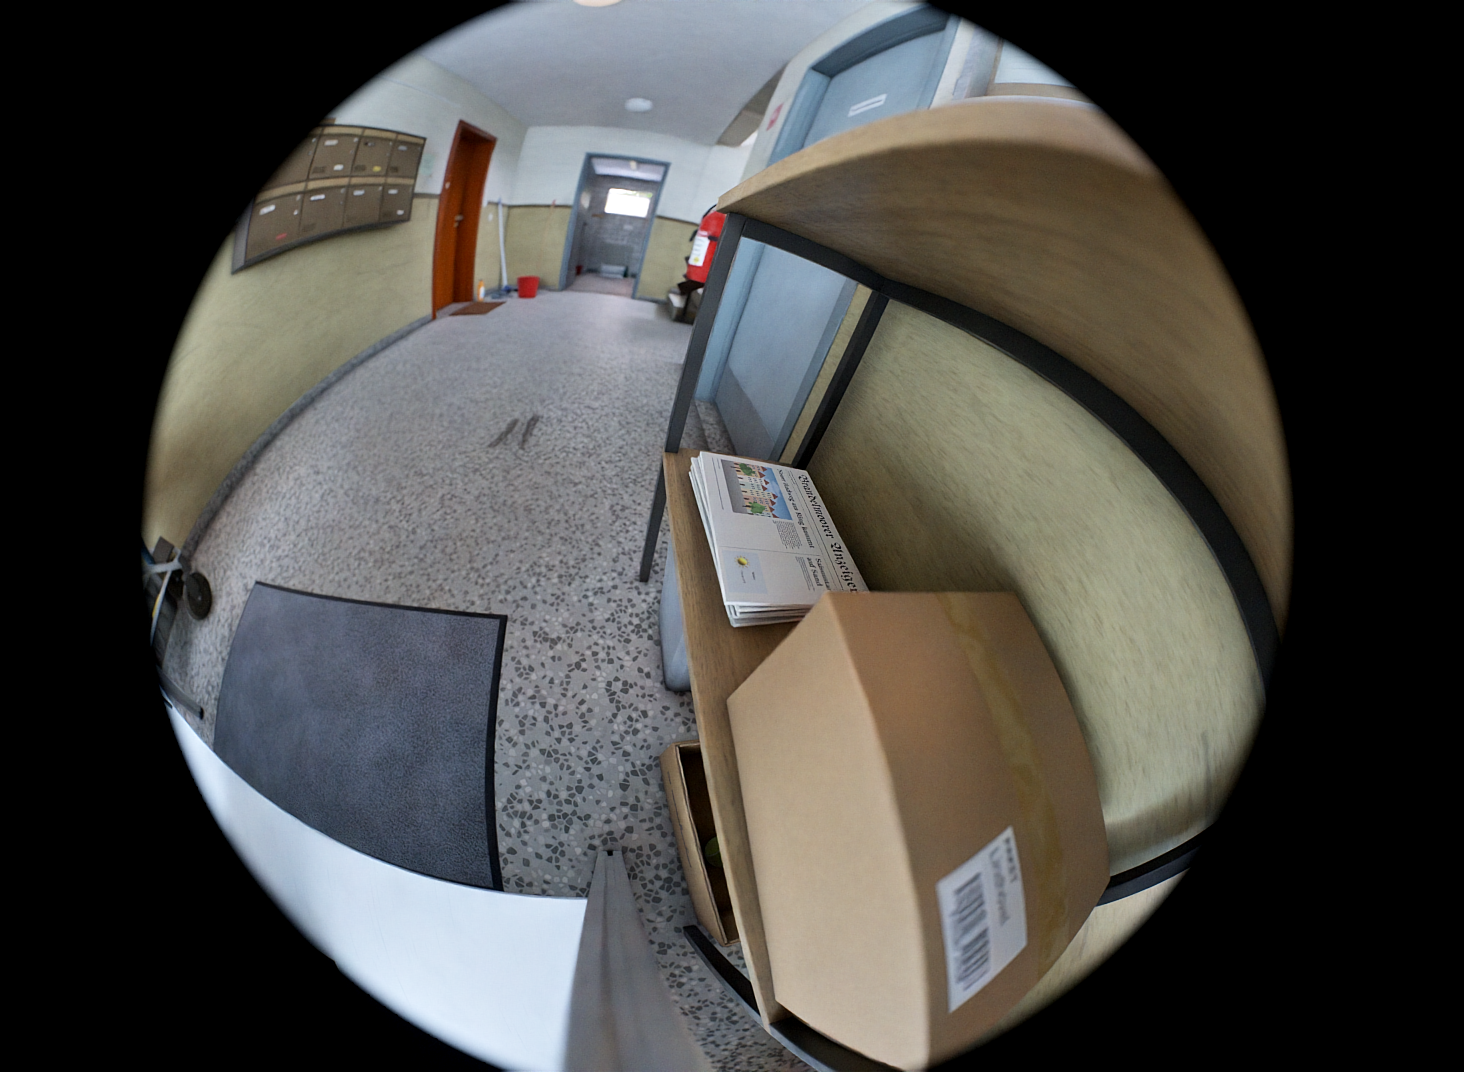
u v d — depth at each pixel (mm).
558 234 2974
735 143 2350
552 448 1174
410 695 483
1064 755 136
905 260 247
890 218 151
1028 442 273
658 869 430
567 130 1841
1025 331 215
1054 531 246
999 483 314
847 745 150
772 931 152
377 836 247
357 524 679
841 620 179
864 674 157
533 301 2930
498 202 2170
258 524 458
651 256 3500
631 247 5813
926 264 220
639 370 1929
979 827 100
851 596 194
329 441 824
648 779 556
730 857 215
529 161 2044
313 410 897
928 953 50
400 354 1478
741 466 553
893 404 483
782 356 1074
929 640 185
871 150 75
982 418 331
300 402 826
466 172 1461
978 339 318
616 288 4495
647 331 2689
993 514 322
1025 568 278
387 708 438
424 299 1800
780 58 560
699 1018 173
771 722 231
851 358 522
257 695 224
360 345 1233
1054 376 203
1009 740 141
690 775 577
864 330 484
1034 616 260
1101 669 172
